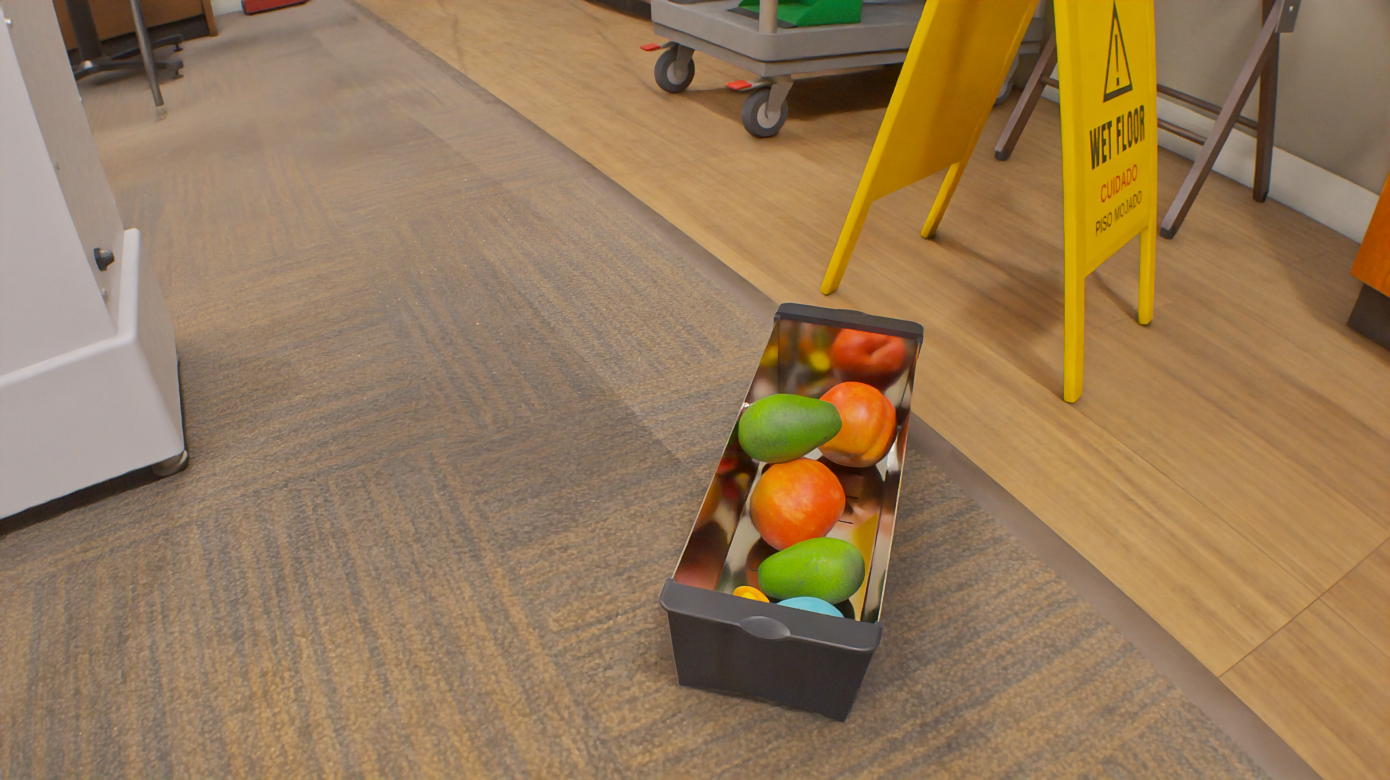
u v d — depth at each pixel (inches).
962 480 32.99
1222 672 25.72
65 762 23.82
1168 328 42.14
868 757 24.16
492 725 25.22
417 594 29.17
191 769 23.87
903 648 27.07
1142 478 33.06
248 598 29.07
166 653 27.19
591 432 35.74
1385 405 37.18
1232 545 30.07
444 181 57.92
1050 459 34.02
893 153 38.39
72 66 95.75
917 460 34.06
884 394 34.74
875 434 31.35
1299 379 38.74
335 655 27.19
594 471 33.86
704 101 70.81
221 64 95.38
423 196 55.97
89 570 30.14
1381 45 45.55
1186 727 24.27
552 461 34.37
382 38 97.79
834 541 27.49
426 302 44.57
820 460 33.85
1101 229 34.68
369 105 74.24
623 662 26.92
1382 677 25.03
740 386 38.05
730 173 57.52
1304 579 28.61
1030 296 44.38
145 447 32.18
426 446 35.29
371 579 29.71
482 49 89.14
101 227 31.41
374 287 46.15
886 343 33.33
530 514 32.08
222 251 51.19
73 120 30.05
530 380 38.72
